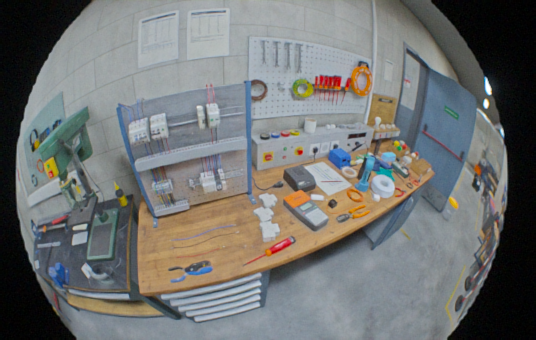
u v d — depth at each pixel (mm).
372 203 988
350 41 1014
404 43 1115
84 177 656
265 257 740
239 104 734
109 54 548
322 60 1045
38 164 499
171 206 851
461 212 1885
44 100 343
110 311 802
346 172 1235
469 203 2026
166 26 616
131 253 896
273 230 811
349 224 872
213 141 783
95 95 639
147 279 597
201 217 903
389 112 1587
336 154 1257
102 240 713
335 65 1096
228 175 912
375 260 1574
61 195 765
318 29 904
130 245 847
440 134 1745
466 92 943
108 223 814
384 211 951
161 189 756
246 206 975
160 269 649
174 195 855
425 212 2039
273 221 898
